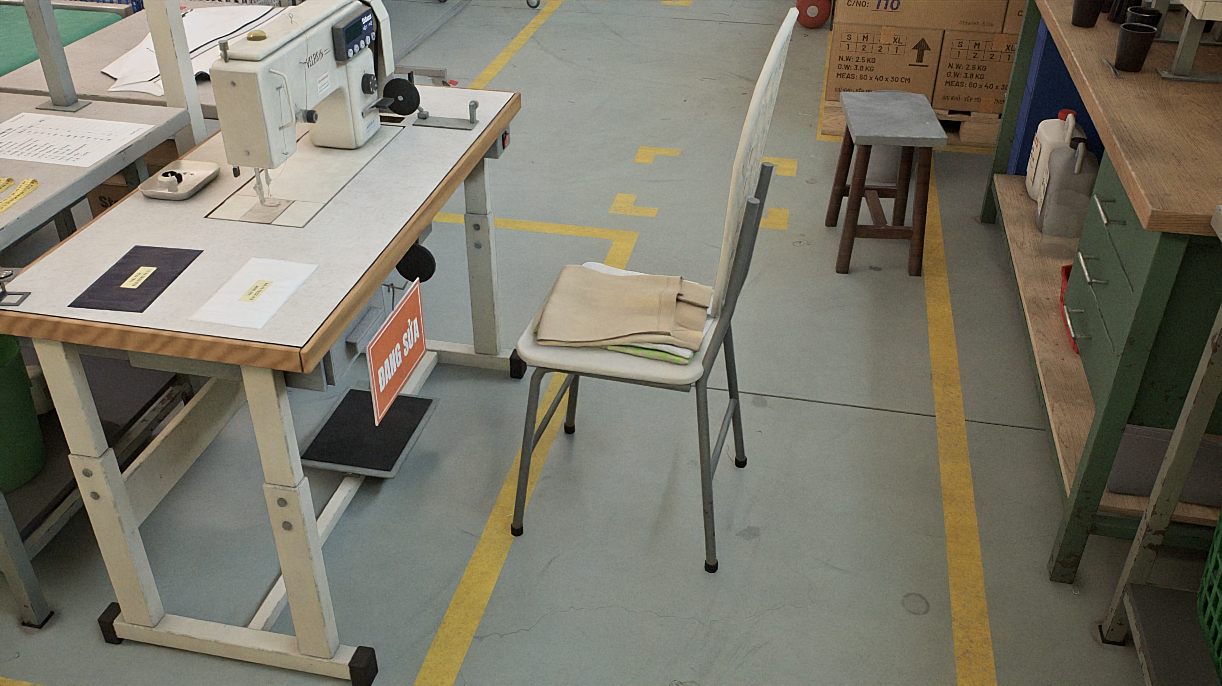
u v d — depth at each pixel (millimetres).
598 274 2210
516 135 4160
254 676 1939
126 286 1637
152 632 1955
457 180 2036
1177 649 1800
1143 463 2168
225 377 1638
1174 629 1837
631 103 4469
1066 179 2957
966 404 2664
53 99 2144
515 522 2237
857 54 3987
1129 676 1950
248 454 2481
